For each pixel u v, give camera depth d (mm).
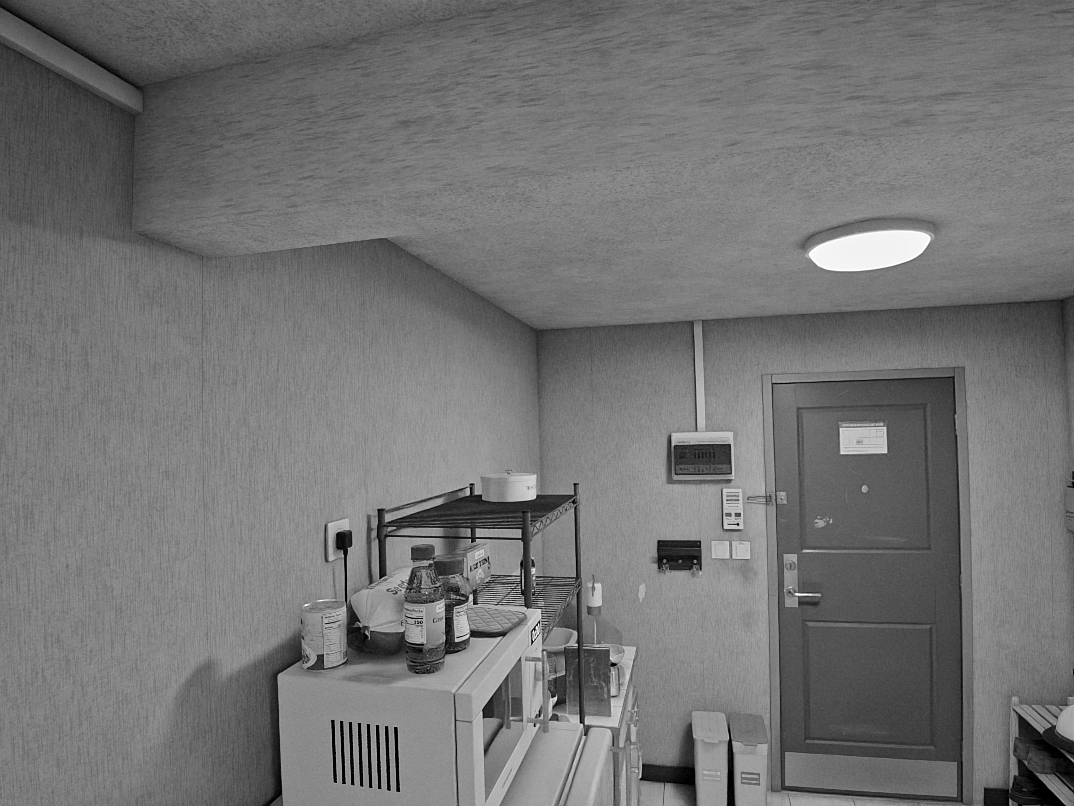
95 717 783
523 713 1187
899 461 2867
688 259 1940
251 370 1115
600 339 3219
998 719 2733
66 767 739
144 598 871
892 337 2884
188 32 760
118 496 837
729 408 3057
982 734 2747
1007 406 2758
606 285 2279
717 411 3071
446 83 756
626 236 1688
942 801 2778
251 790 1064
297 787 986
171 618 916
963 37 618
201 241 929
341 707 969
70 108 775
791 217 1551
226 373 1053
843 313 2939
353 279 1477
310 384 1294
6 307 695
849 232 1609
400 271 1726
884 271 2137
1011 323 2761
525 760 1195
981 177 745
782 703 2966
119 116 849
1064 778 2404
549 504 1836
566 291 2365
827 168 719
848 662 2899
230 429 1058
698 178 745
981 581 2767
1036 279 2283
